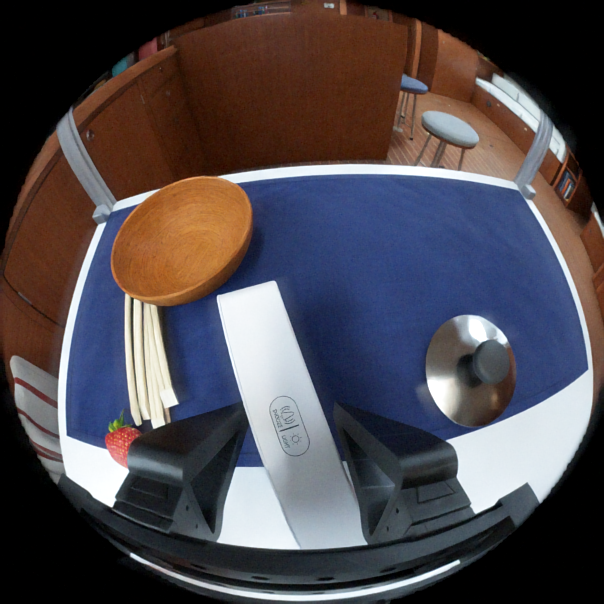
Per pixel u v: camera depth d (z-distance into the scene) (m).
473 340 0.176
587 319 0.964
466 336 0.178
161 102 0.706
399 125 1.623
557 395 0.160
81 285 0.225
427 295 0.208
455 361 0.170
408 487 0.058
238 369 0.124
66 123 0.123
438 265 0.220
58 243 0.345
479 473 0.144
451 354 0.173
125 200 0.278
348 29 0.677
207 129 1.153
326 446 0.109
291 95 1.045
